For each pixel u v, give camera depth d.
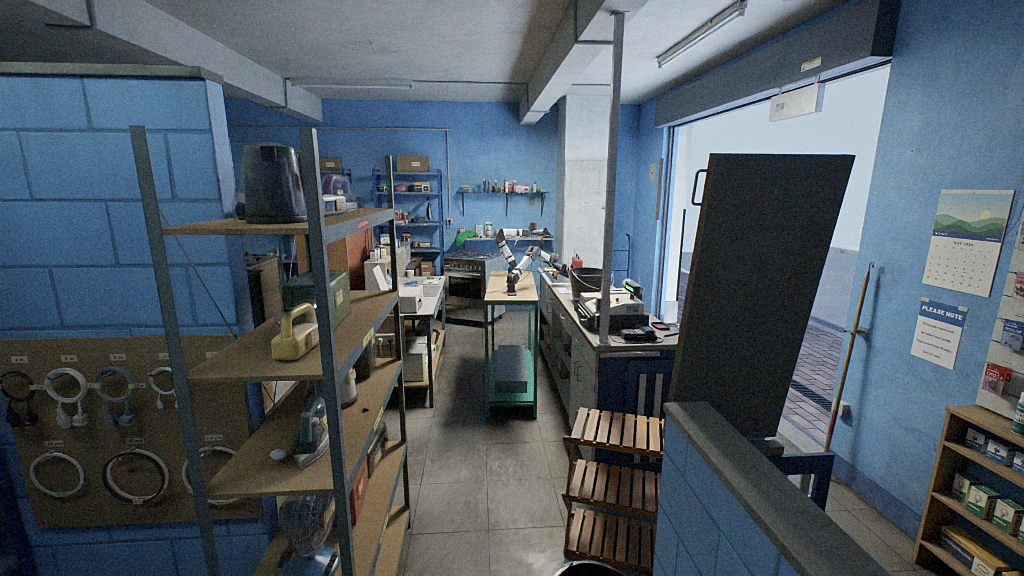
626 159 6.194
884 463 2.471
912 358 2.303
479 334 5.461
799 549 0.847
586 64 3.010
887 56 2.390
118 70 1.251
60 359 1.411
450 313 5.780
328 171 5.626
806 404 3.733
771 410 1.500
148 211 1.041
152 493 1.534
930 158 2.197
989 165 1.945
